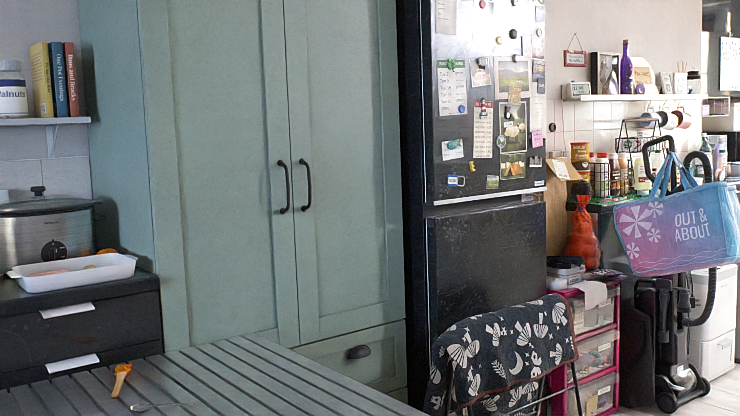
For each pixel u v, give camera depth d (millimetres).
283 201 2176
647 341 3062
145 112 1906
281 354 1827
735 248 2708
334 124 2281
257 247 2141
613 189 3357
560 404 2843
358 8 2306
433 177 2399
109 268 1860
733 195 2797
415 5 2384
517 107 2628
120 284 1867
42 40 2253
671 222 2863
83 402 1545
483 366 2245
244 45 2065
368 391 1554
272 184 2148
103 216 2159
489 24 2505
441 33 2366
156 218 1932
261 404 1521
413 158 2472
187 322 2010
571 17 3354
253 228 2128
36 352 1760
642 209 2983
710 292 2997
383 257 2447
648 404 3015
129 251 2128
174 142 1948
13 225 1947
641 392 3043
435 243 2425
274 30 2113
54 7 2268
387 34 2377
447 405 2334
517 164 2650
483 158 2536
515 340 2351
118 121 2089
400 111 2503
